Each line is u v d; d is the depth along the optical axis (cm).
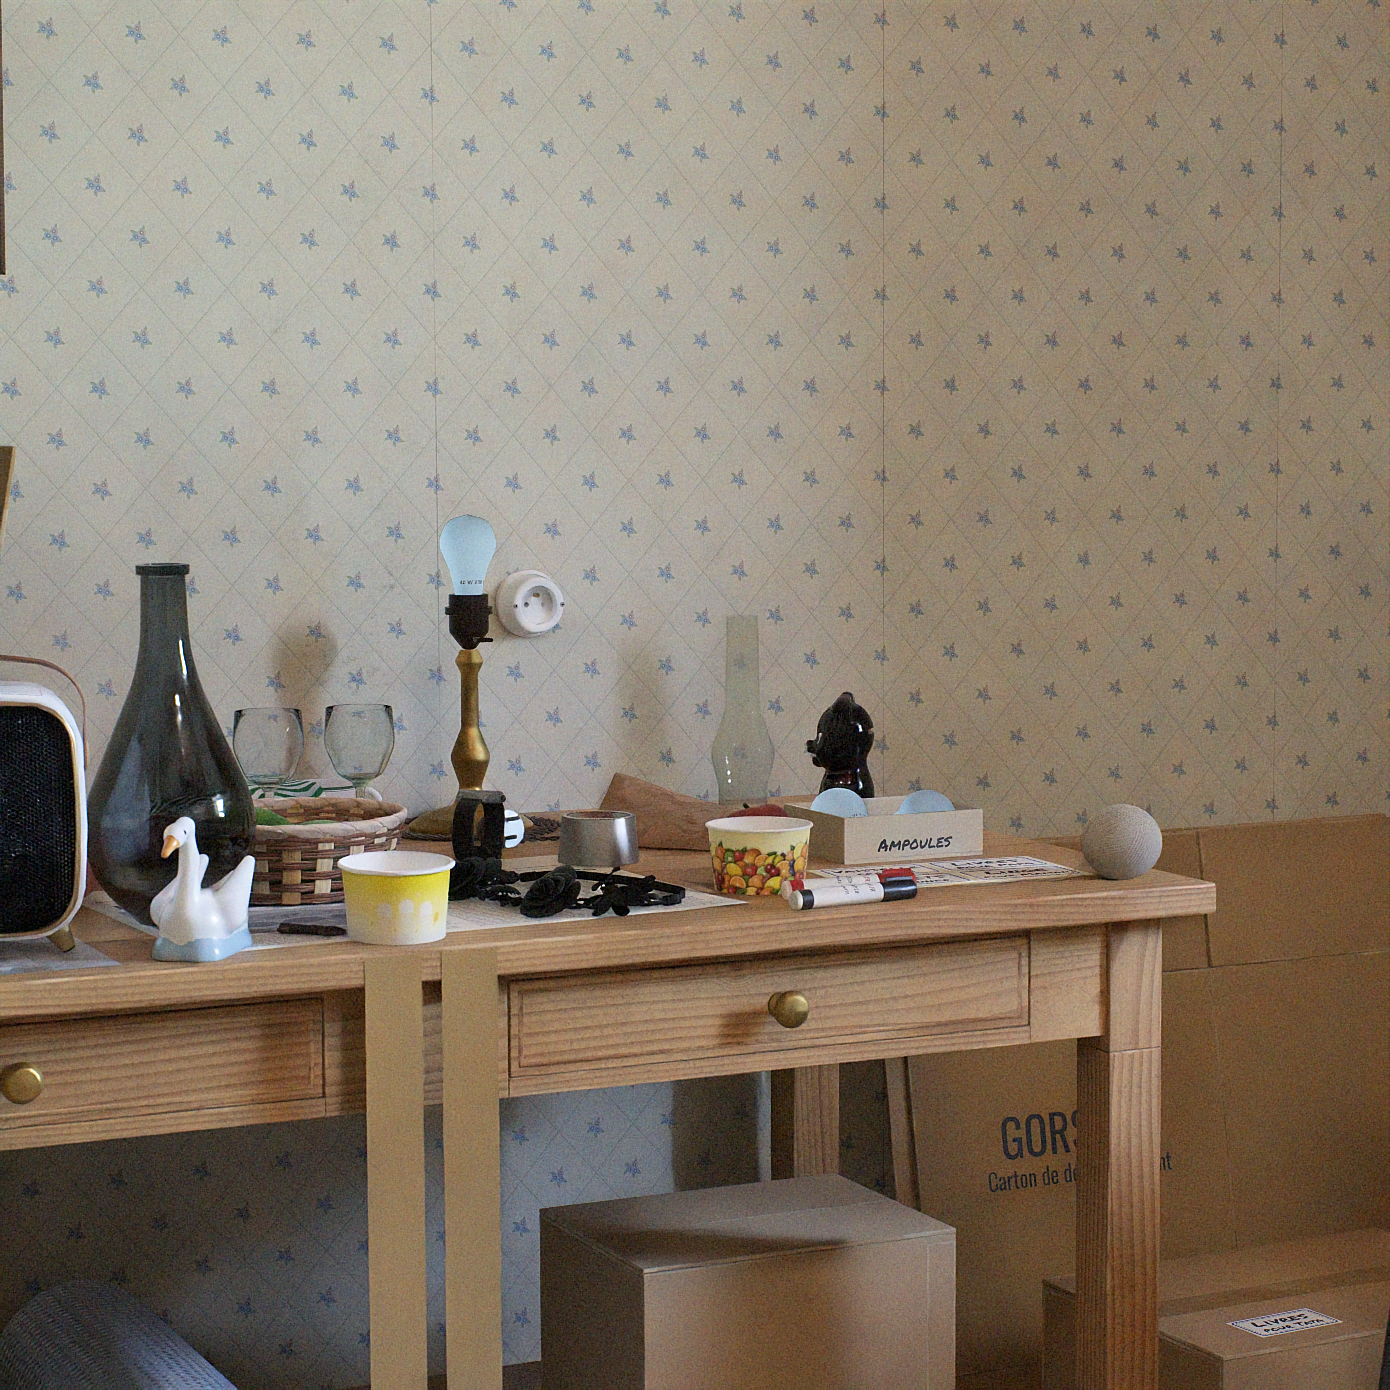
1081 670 372.8
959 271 361.6
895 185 357.3
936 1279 310.2
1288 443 382.6
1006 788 369.8
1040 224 365.6
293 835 276.5
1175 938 374.9
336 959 254.8
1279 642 384.4
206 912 252.7
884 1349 308.5
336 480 332.3
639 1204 320.5
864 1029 280.5
